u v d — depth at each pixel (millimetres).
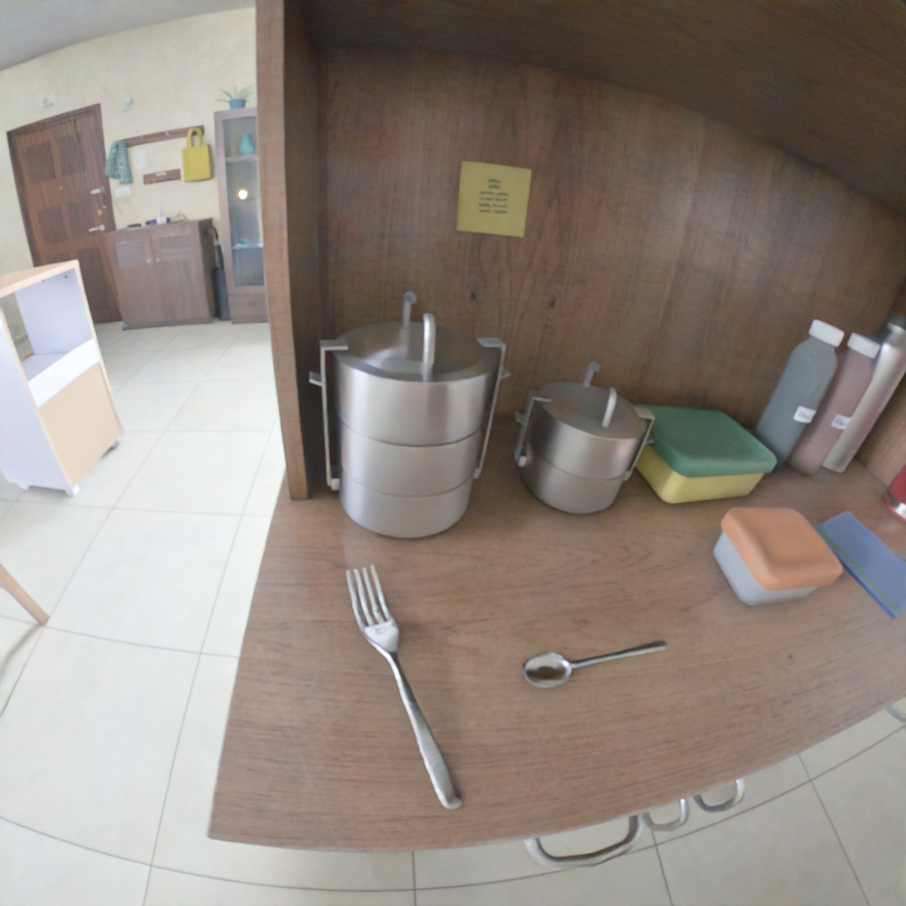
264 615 289
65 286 1428
